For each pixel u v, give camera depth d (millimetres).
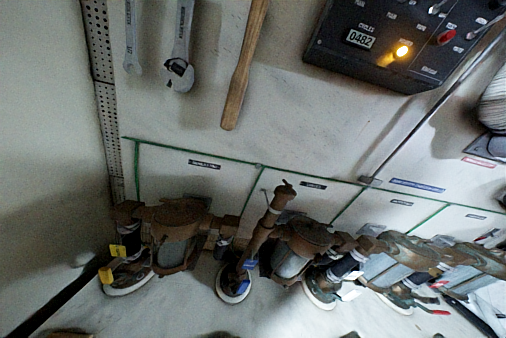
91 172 294
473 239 481
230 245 487
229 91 215
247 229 429
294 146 301
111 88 253
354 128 285
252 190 348
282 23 207
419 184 357
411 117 277
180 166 318
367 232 443
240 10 199
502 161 324
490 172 346
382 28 180
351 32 180
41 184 224
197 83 241
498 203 399
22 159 196
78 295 306
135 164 306
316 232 286
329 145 302
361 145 303
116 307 301
